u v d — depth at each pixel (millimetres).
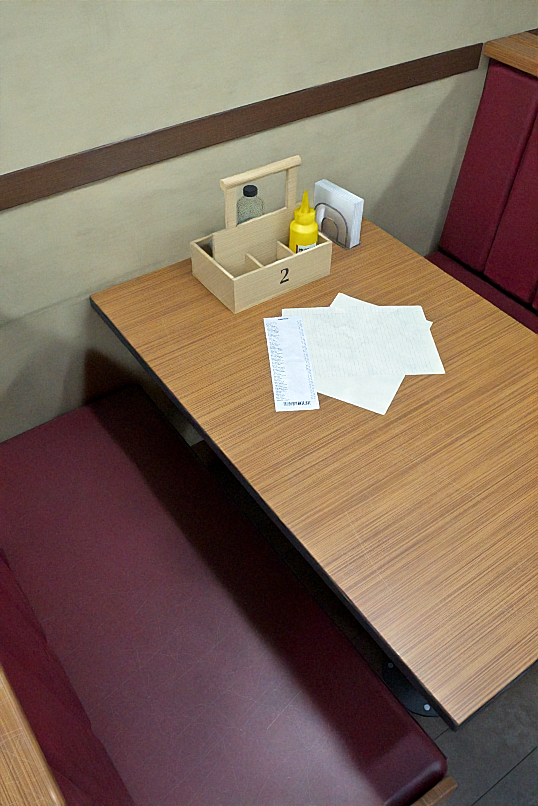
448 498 1142
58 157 1291
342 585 1031
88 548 1392
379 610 1003
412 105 1743
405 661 950
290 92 1506
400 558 1063
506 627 985
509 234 1892
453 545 1080
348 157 1724
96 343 1614
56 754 724
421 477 1172
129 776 1097
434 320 1462
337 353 1384
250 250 1502
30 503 1467
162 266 1591
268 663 1230
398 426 1253
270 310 1481
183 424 1973
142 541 1405
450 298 1515
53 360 1570
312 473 1177
